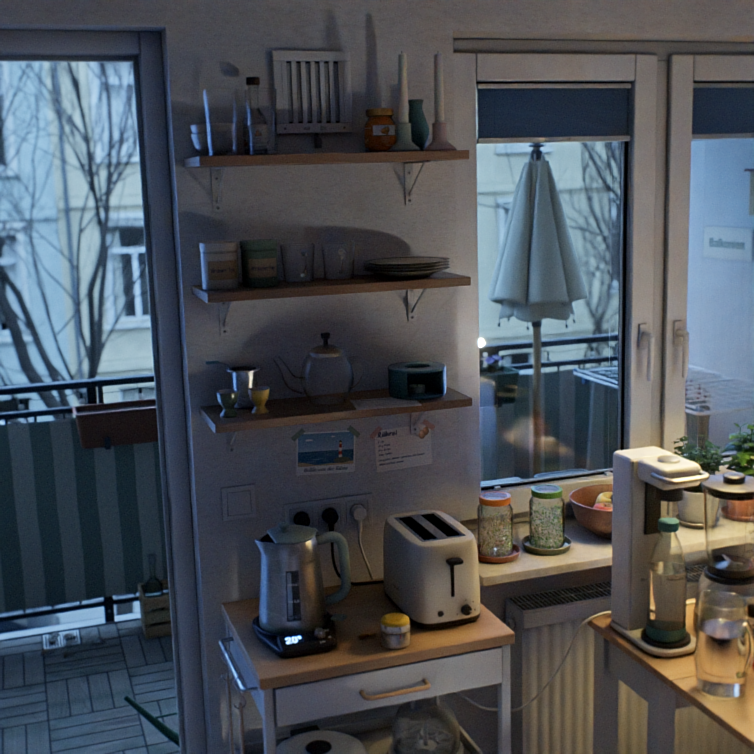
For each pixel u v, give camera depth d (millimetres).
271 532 2294
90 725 3626
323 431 2544
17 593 4302
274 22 2347
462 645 2248
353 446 2575
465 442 2784
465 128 2639
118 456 4346
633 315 2887
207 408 2409
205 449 2456
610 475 2962
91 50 2303
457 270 2696
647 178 2831
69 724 3637
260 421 2280
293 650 2193
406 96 2309
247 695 2593
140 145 2418
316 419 2321
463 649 2251
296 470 2537
